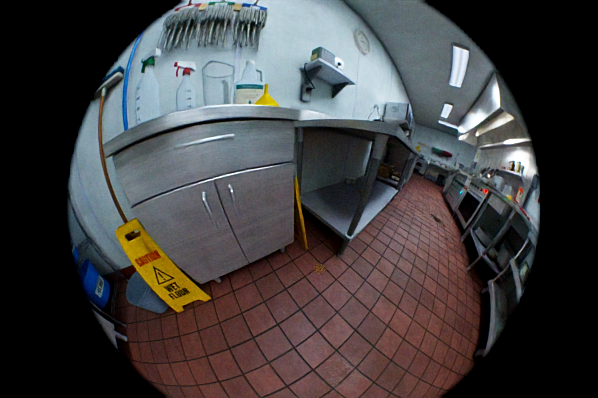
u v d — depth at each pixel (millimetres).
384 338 329
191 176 253
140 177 142
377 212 914
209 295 484
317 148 1010
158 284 261
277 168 433
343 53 559
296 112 339
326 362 271
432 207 1618
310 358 293
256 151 351
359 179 1601
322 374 217
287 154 429
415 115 2846
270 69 444
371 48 605
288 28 276
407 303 469
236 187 366
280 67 463
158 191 195
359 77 807
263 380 171
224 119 236
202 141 209
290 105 661
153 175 170
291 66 488
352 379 173
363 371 199
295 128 784
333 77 596
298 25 274
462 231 993
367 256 830
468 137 1223
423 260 731
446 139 2767
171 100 243
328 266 765
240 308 475
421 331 280
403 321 379
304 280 672
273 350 316
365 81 878
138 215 160
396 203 1614
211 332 312
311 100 721
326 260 809
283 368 241
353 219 613
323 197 1067
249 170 369
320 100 760
